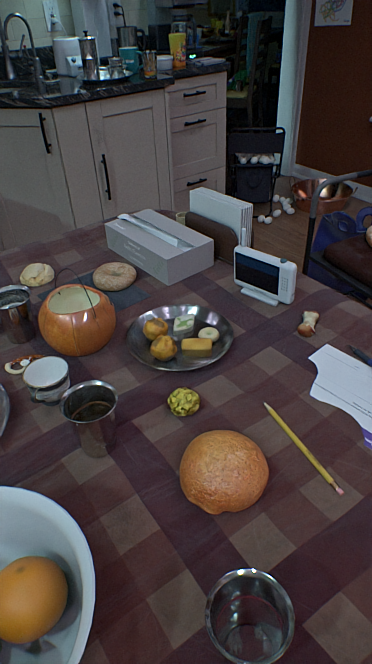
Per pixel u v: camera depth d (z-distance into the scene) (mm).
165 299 888
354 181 3138
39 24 2097
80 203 1988
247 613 423
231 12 6233
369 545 490
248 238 951
